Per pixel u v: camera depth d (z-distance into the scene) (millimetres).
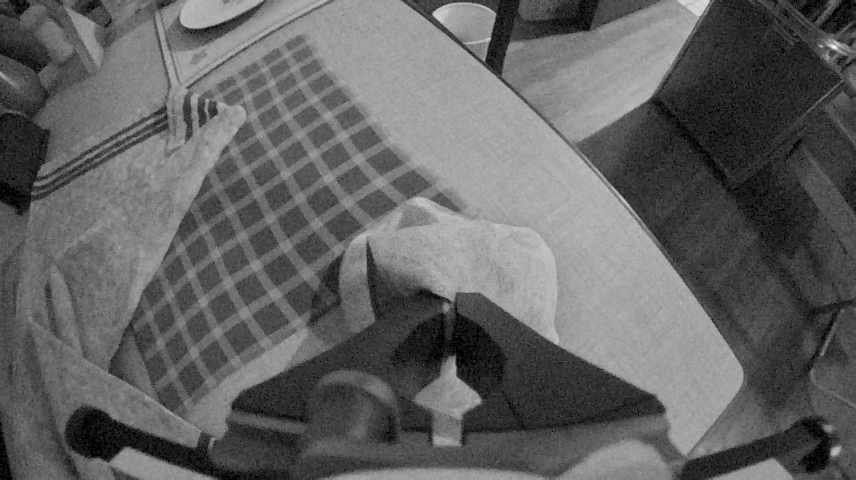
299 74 354
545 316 192
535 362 80
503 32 608
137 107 368
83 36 388
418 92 332
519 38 1370
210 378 242
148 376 243
